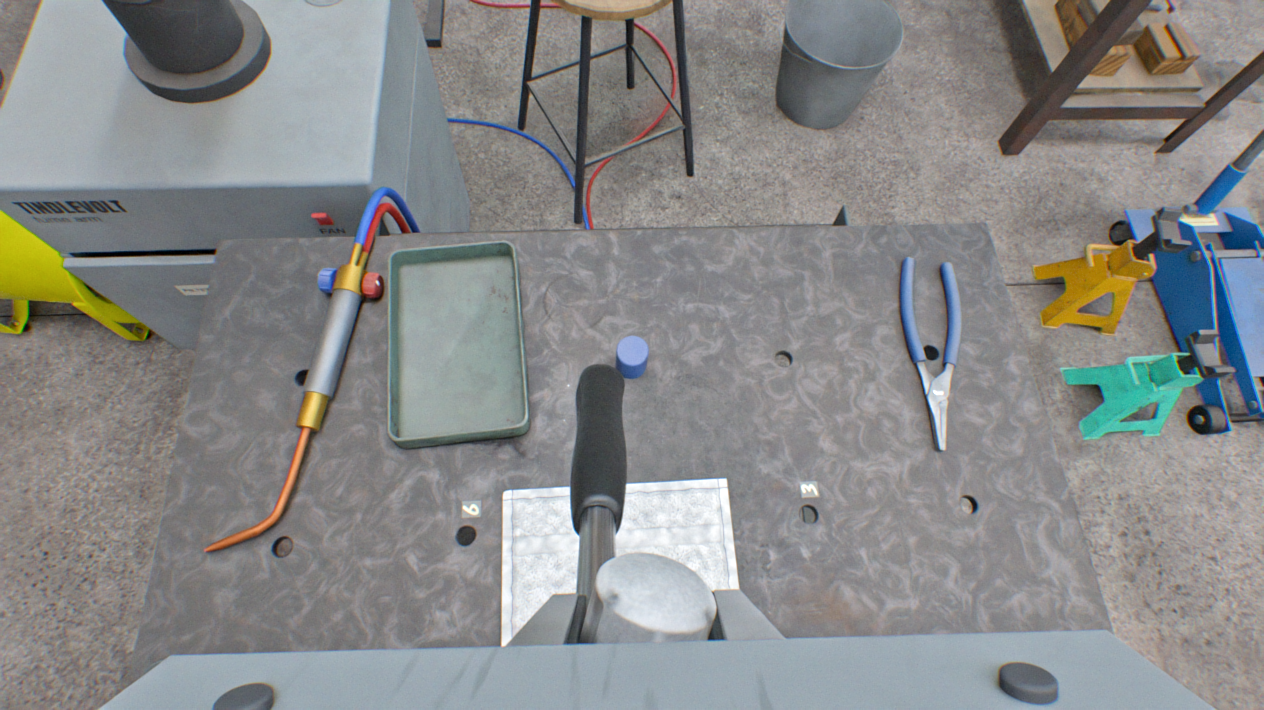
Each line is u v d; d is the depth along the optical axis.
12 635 1.280
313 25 0.938
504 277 0.678
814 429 0.642
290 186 0.842
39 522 1.360
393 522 0.582
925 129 1.925
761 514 0.607
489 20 1.973
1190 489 1.557
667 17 2.027
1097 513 1.519
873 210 1.803
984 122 1.951
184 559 0.559
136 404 1.466
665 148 1.835
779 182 1.817
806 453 0.632
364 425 0.613
